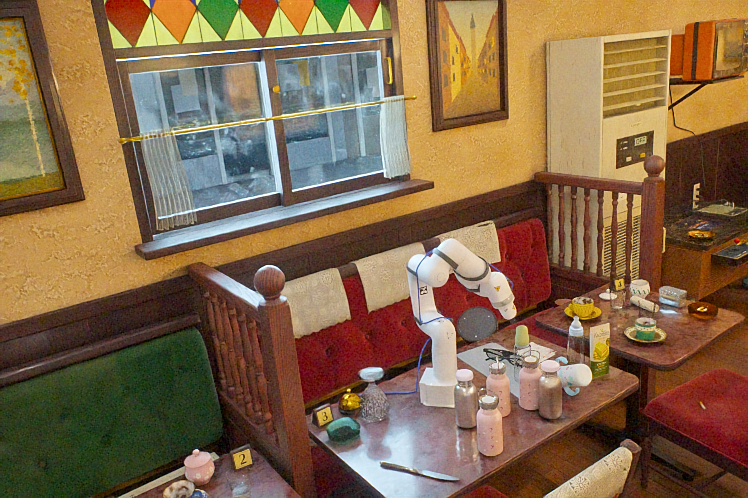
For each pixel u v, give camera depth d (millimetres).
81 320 2074
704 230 3523
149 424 2136
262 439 2023
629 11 3443
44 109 1885
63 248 2009
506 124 3061
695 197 4219
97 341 2079
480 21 2819
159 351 2144
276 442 1953
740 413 2214
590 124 2999
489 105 2952
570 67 3012
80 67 1937
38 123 1888
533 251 3177
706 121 4133
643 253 2795
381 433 1909
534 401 1937
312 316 2457
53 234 1984
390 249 2781
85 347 2034
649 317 2501
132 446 2106
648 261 2784
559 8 3119
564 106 3096
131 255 2137
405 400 2078
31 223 1942
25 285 1966
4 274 1926
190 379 2211
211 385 2264
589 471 1404
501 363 1923
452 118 2827
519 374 1946
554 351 2302
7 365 1974
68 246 2016
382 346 2662
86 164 2000
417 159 2780
